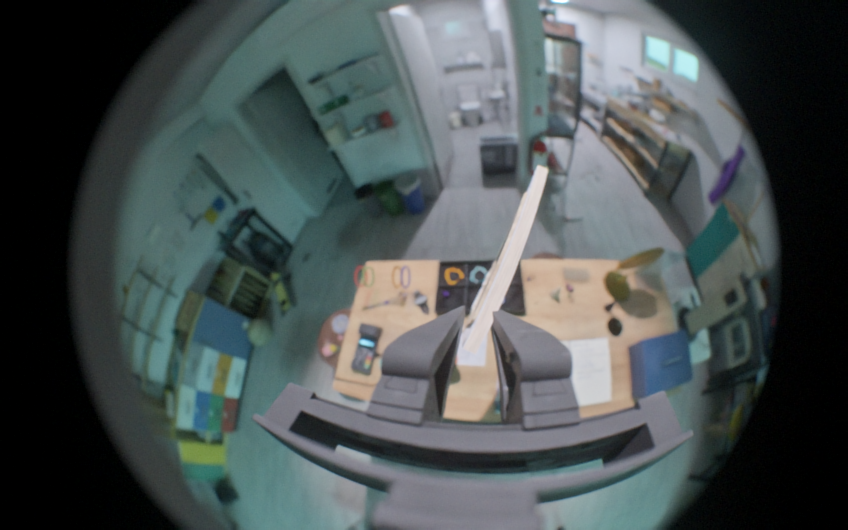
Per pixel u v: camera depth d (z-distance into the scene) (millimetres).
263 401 1553
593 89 1948
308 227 2857
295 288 2246
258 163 1956
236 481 965
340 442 67
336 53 982
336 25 743
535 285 648
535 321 588
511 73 1463
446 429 53
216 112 1202
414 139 1741
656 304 452
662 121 989
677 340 305
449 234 2036
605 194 1784
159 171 855
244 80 987
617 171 1914
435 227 2133
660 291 463
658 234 1331
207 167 1387
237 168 1677
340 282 2089
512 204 2037
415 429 52
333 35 824
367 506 360
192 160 1171
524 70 974
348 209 2769
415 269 811
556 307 589
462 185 2394
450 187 2428
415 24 1109
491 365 560
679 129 788
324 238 2575
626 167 1911
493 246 1831
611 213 1643
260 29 493
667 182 1380
